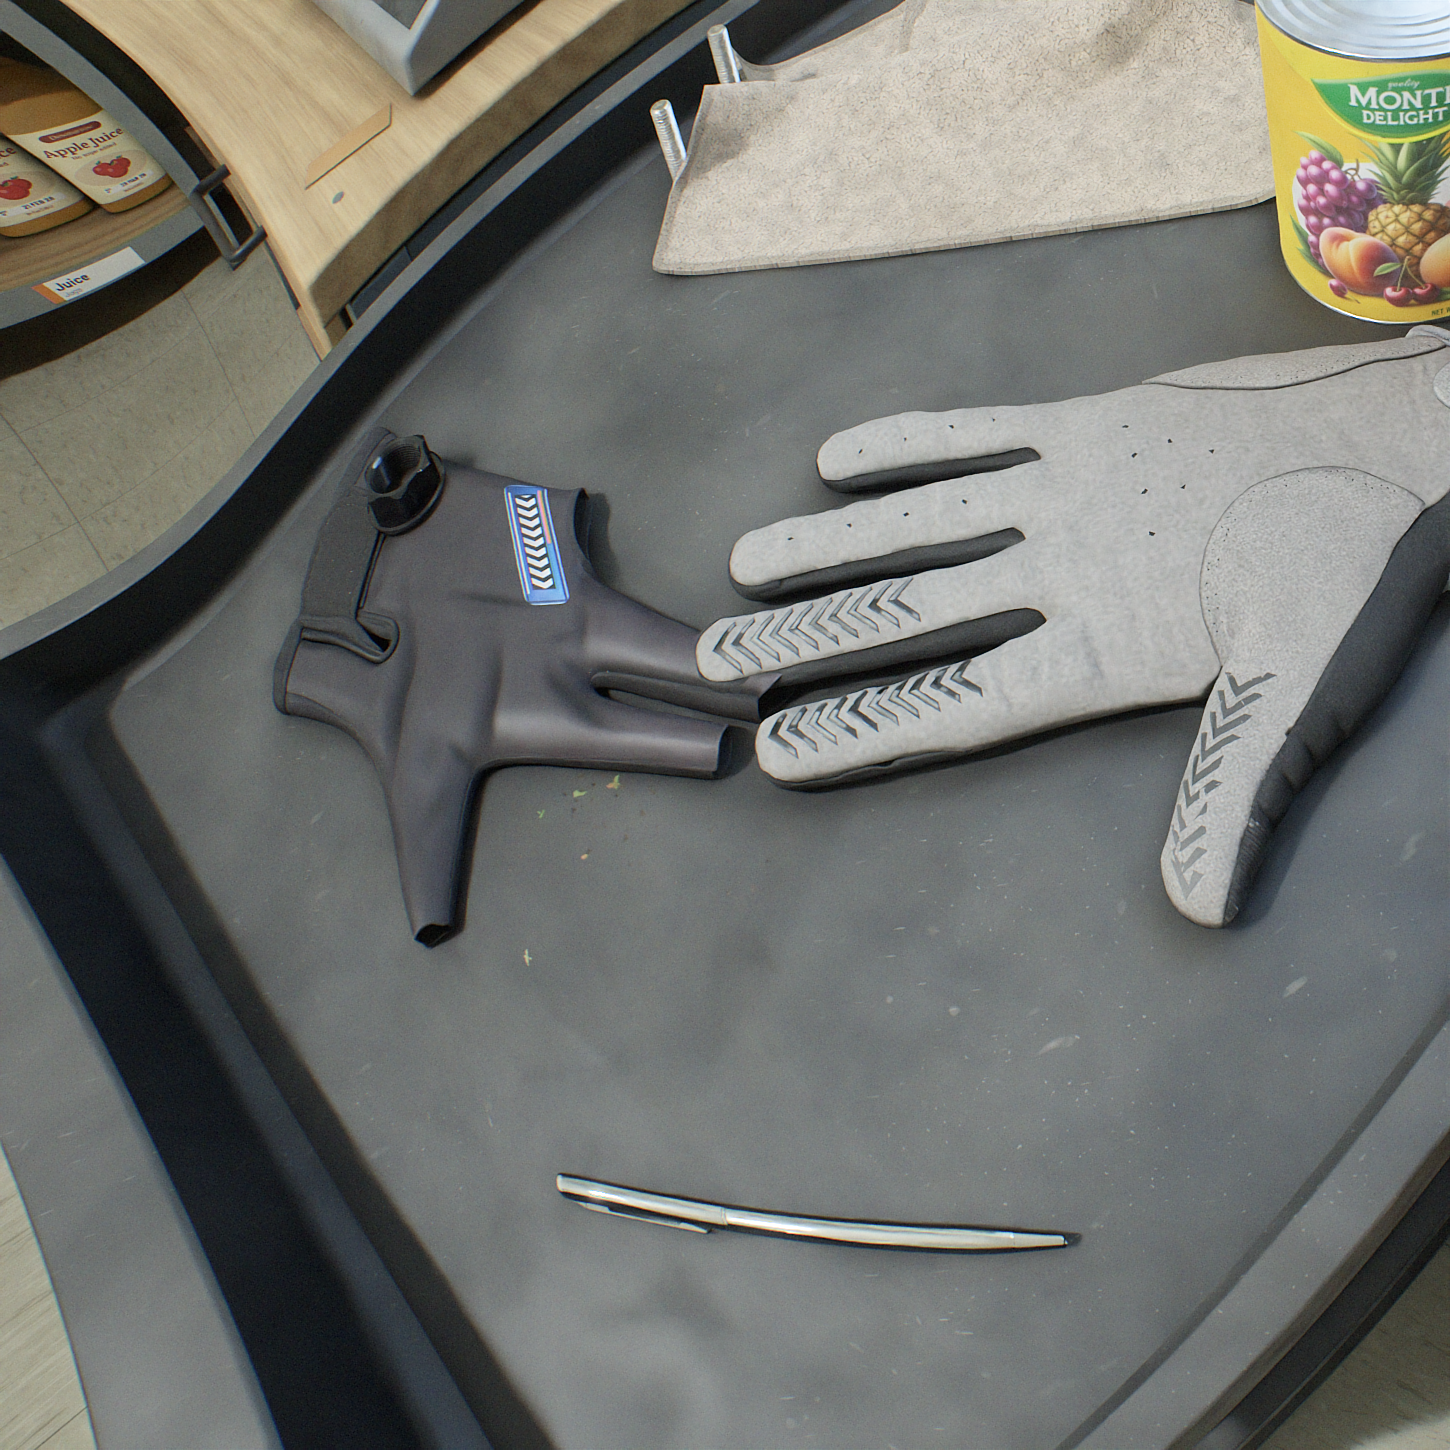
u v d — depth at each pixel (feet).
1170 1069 0.952
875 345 1.394
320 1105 0.808
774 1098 0.906
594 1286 0.752
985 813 1.079
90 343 5.229
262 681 1.075
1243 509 1.167
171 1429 0.626
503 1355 0.709
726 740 1.102
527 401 1.342
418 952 0.921
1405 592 1.150
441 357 1.385
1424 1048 0.878
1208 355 1.390
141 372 5.087
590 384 1.358
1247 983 0.998
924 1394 0.749
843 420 1.331
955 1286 0.821
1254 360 1.290
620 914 0.990
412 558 1.155
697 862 1.031
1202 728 1.083
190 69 1.813
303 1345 0.669
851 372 1.371
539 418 1.327
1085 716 1.107
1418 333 1.351
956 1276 0.827
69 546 4.348
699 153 1.497
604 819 1.045
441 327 1.397
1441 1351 2.999
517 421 1.324
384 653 1.076
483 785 1.049
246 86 1.755
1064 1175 0.892
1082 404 1.284
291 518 1.218
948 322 1.415
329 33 1.838
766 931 0.998
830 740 1.056
